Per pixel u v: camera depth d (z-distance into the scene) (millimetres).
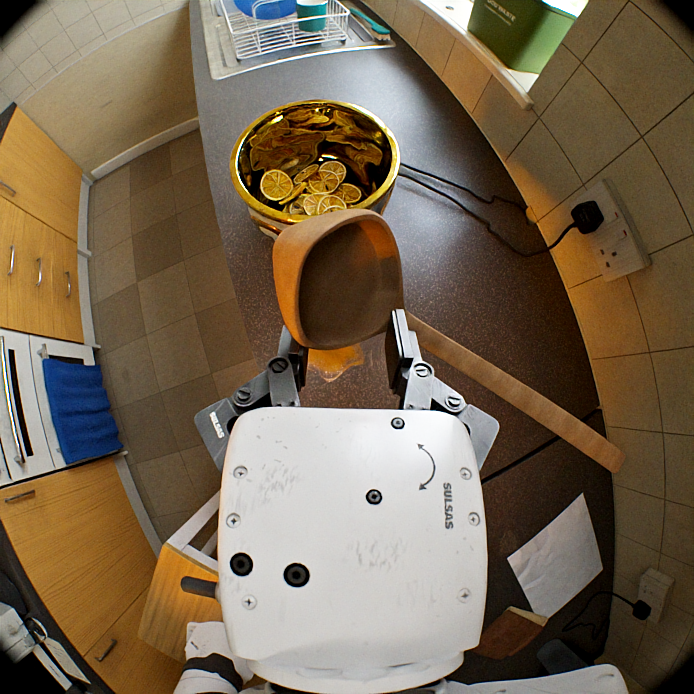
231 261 482
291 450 106
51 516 610
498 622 421
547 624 429
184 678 262
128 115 1128
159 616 418
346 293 173
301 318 154
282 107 332
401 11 518
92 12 421
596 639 420
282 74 543
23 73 434
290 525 86
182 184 1441
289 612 66
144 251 1384
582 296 484
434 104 554
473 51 409
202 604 435
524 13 257
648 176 251
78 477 837
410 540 84
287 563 77
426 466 105
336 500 93
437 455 109
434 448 111
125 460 1251
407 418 121
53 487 683
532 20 257
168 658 681
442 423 121
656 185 245
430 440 114
